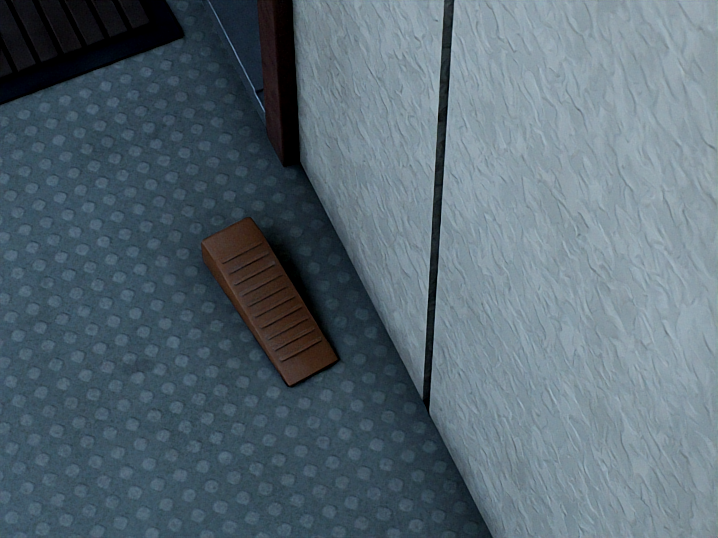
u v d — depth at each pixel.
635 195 0.849
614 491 1.033
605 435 1.013
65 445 1.371
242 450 1.369
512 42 0.930
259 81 1.502
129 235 1.458
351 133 1.302
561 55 0.874
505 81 0.961
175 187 1.480
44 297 1.432
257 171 1.487
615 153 0.854
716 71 0.725
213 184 1.481
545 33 0.883
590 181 0.897
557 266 0.988
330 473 1.359
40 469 1.362
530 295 1.050
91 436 1.374
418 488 1.354
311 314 1.411
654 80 0.784
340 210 1.419
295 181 1.483
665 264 0.845
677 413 0.898
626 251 0.885
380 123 1.220
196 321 1.421
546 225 0.981
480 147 1.039
